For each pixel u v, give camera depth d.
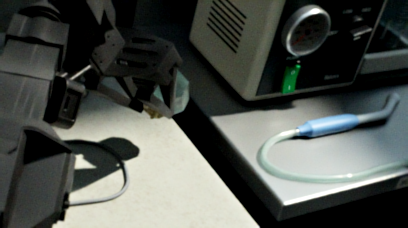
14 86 0.526
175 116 1.359
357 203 1.779
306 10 0.939
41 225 0.446
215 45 1.046
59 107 0.690
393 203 1.811
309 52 0.980
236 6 0.991
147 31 1.126
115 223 0.775
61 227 0.753
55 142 0.412
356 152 0.983
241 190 1.611
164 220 0.795
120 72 0.732
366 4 1.006
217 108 0.996
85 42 0.711
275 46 0.963
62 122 0.696
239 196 1.621
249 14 0.968
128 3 1.149
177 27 1.158
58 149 0.421
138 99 0.767
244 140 0.949
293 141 0.971
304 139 0.981
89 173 0.830
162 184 0.842
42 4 0.599
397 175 0.962
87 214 0.776
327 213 1.723
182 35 1.140
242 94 1.008
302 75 1.028
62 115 0.696
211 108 0.992
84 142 0.869
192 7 1.165
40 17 0.597
